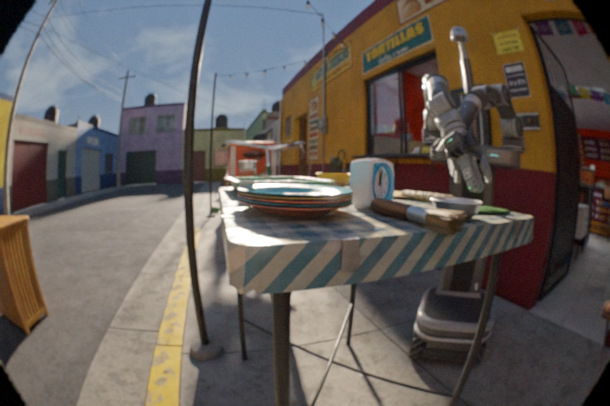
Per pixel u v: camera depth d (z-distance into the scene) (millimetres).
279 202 388
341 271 299
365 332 1417
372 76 3294
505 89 790
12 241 738
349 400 884
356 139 3830
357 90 3684
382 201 456
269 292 278
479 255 375
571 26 811
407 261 327
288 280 284
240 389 935
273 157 2579
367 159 518
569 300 1191
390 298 1830
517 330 1125
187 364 1046
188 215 1071
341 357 1193
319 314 1639
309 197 399
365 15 3170
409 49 2465
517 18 1044
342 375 1053
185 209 1069
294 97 6739
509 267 1549
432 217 344
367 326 1477
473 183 525
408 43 2457
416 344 1085
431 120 1045
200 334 1152
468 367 540
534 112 1229
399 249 322
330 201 389
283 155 7939
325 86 4789
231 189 983
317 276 293
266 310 1674
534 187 1331
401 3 2371
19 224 832
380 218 432
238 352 1214
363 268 309
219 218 4821
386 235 318
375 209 471
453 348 987
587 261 1779
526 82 1224
